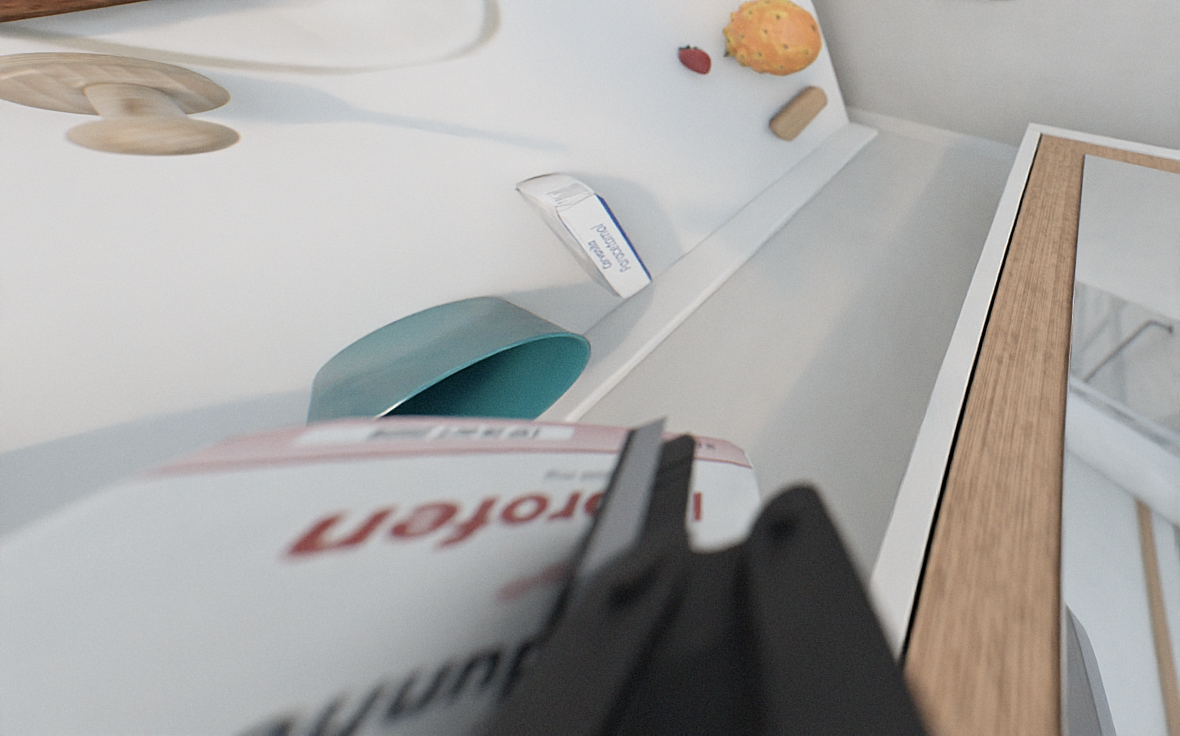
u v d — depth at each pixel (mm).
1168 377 129
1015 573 98
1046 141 268
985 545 101
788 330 274
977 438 119
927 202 388
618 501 58
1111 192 211
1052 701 86
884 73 475
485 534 66
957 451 117
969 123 459
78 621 51
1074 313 150
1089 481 108
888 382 239
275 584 56
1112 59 316
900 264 319
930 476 112
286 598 55
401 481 68
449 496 69
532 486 75
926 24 388
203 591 54
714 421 230
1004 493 109
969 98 430
